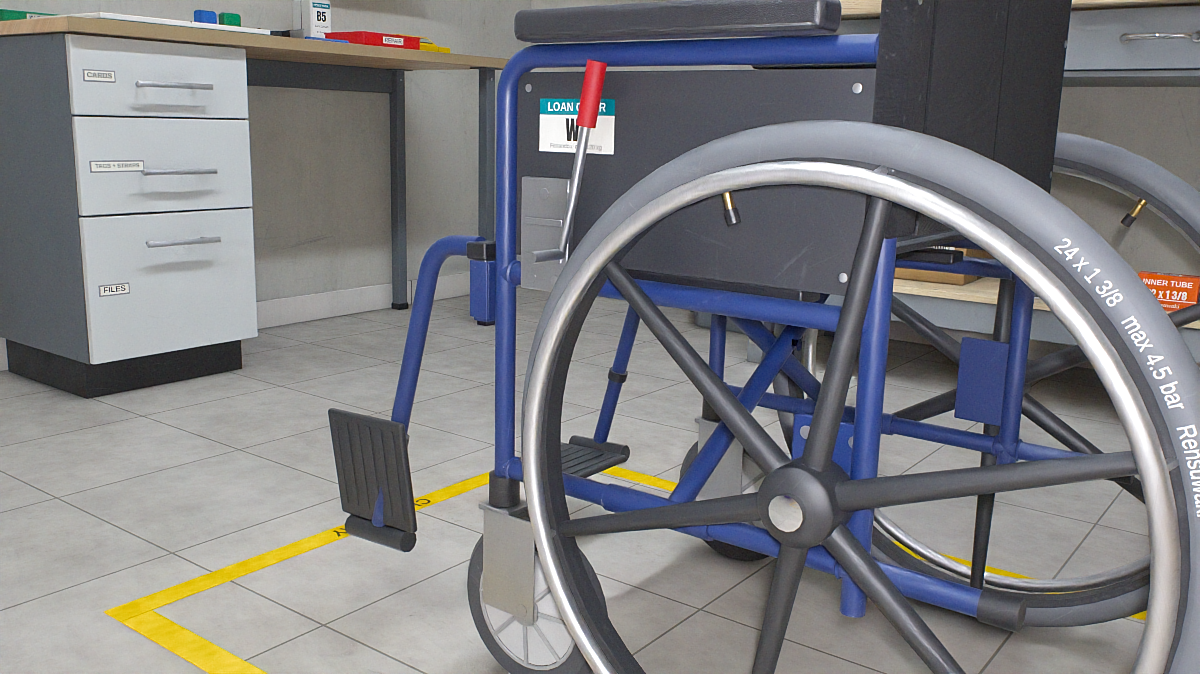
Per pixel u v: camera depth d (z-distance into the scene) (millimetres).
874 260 773
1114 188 1173
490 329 3045
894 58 775
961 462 1927
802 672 1166
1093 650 1234
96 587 1329
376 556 1445
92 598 1299
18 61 2138
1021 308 1174
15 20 2102
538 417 958
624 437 2026
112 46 2076
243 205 2367
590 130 949
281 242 2991
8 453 1837
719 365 1433
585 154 953
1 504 1599
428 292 1130
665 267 941
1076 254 675
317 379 2412
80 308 2133
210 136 2276
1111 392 653
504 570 1100
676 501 978
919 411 1309
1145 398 668
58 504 1605
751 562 1458
